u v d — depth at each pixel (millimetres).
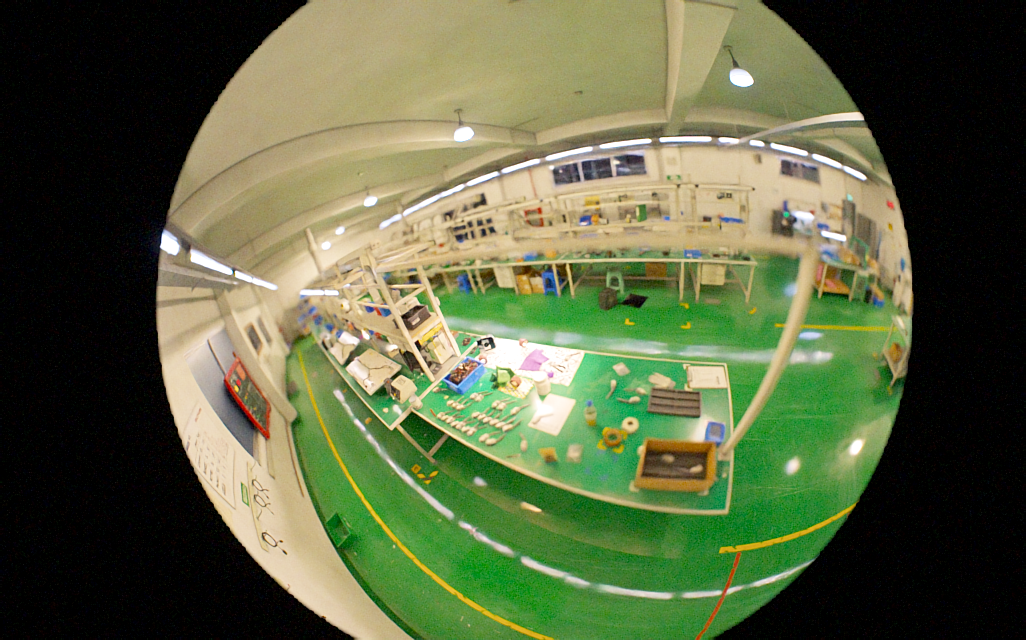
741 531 631
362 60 571
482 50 1000
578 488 990
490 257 5502
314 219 2958
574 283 5280
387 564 847
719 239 497
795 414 1164
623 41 954
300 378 4069
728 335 2573
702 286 3849
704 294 3602
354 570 609
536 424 1449
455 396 1836
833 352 1275
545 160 6741
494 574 926
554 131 3890
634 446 1125
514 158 6823
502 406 1619
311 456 1932
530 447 1298
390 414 1727
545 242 775
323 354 5072
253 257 1929
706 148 4270
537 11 610
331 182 2371
